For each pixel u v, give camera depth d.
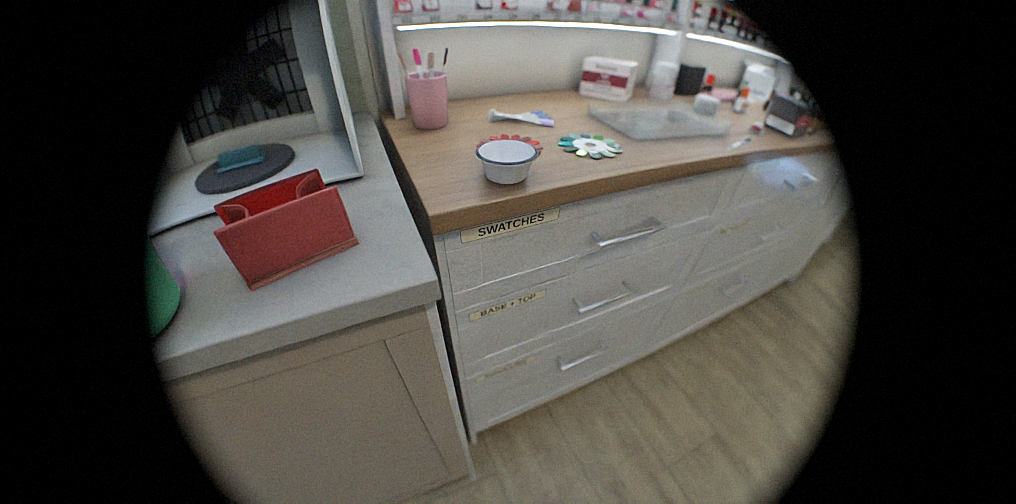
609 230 0.530
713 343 1.272
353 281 0.267
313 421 0.374
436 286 0.278
